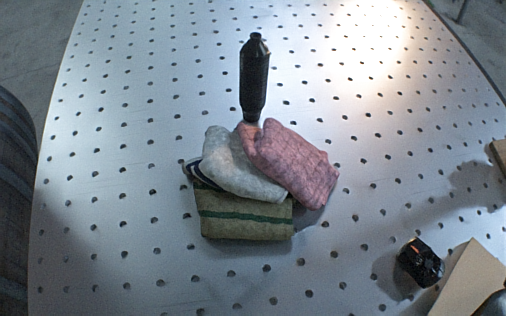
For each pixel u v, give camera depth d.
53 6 2.545
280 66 0.724
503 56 2.386
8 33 2.356
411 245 0.474
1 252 0.642
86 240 0.499
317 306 0.459
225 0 0.874
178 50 0.748
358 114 0.658
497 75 2.207
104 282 0.465
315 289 0.473
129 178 0.565
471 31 2.539
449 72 0.757
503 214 0.539
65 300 0.442
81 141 0.604
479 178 0.584
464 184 0.576
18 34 2.328
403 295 0.465
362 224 0.531
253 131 0.556
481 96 0.719
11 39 2.295
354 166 0.591
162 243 0.505
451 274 0.459
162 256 0.494
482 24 2.664
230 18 0.823
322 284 0.478
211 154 0.499
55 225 0.509
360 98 0.682
